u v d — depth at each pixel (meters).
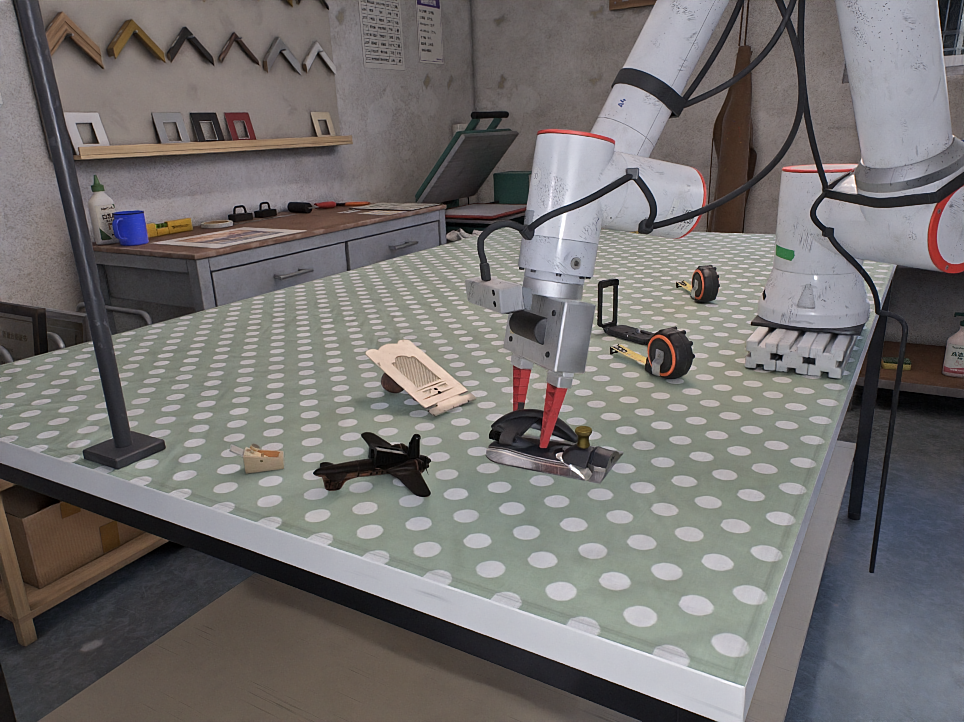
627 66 0.860
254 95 2.704
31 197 2.096
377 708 1.244
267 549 0.672
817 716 1.491
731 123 3.268
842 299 1.021
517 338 0.798
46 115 0.707
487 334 1.235
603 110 0.867
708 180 3.508
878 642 1.689
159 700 1.287
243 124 2.677
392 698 1.264
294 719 1.230
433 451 0.798
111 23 2.222
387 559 0.602
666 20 0.840
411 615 0.611
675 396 0.927
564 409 0.900
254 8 2.660
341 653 1.377
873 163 0.880
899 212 0.877
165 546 2.194
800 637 1.373
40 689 1.655
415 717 1.222
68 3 2.111
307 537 0.640
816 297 1.024
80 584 1.892
